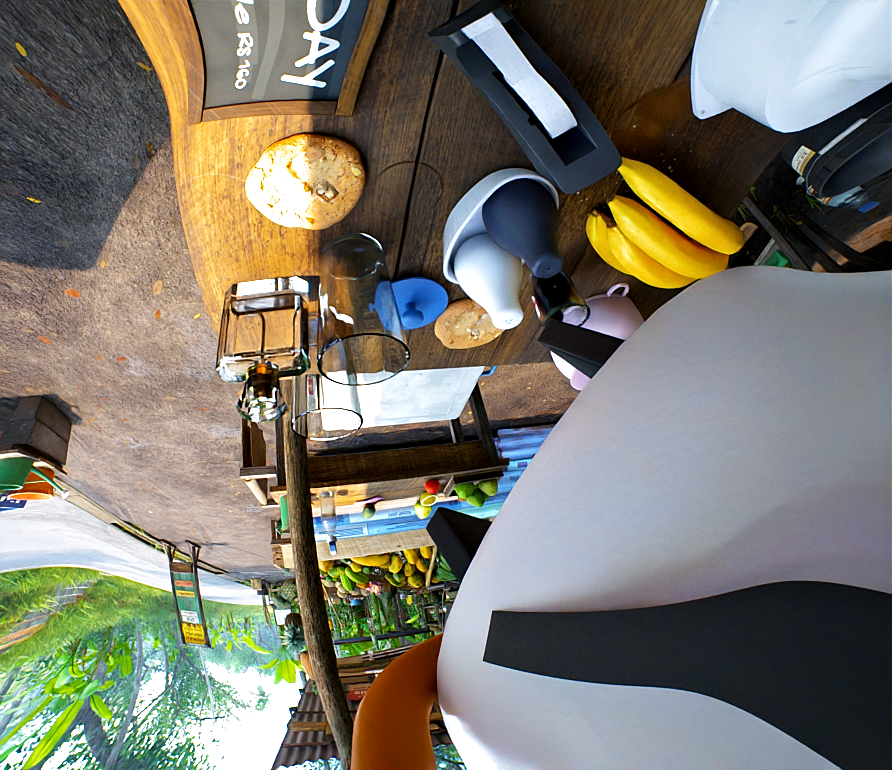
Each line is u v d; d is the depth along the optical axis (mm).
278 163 247
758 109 181
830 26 152
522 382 2647
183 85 168
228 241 304
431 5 164
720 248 288
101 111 697
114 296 1272
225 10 142
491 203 300
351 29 167
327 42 172
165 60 155
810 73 165
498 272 331
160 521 4057
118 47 626
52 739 11095
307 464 1362
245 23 147
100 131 727
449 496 1695
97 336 1410
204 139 214
